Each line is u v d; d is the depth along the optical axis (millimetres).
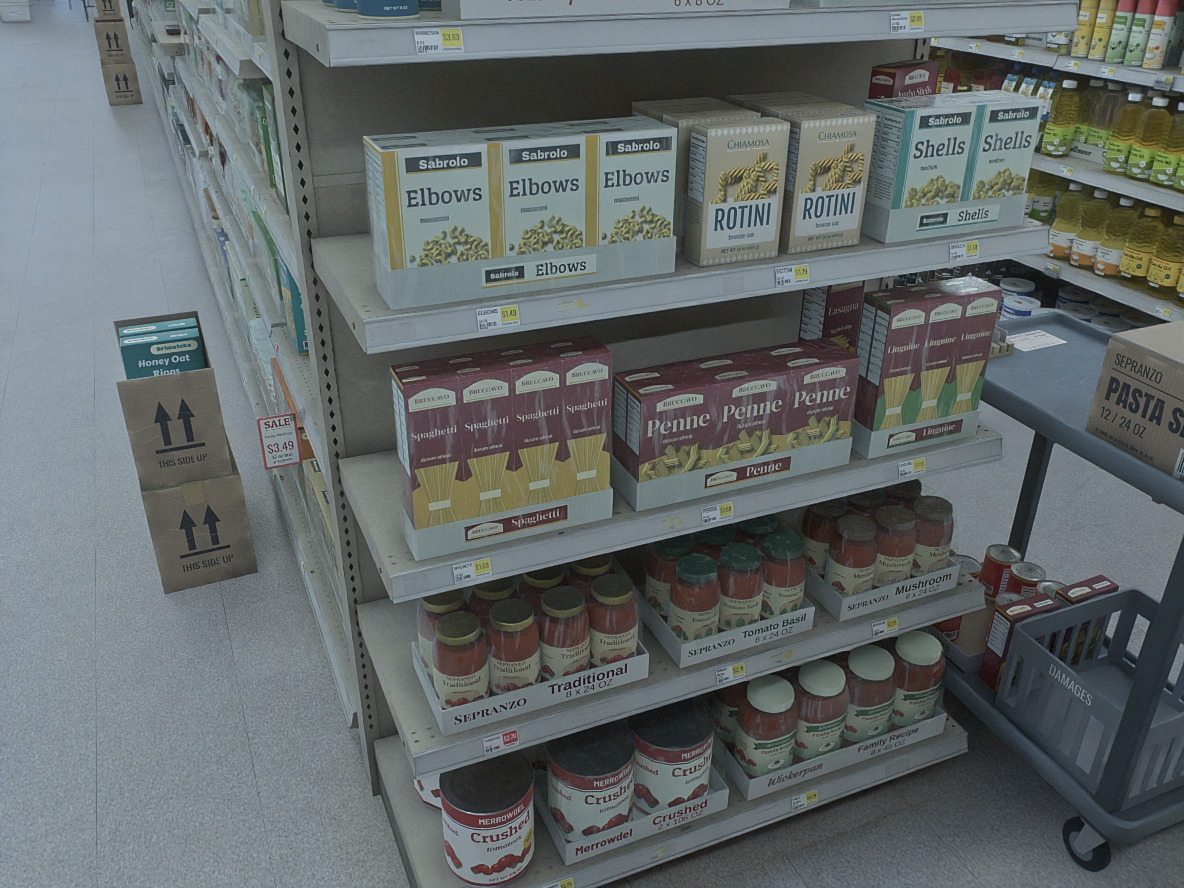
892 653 1990
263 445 2454
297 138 1465
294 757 2177
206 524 2643
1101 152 3518
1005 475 3281
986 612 2329
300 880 1905
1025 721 1990
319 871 1923
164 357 2676
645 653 1670
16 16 14594
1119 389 1630
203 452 2564
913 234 1554
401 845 1899
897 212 1523
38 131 7910
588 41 1235
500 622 1548
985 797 2097
